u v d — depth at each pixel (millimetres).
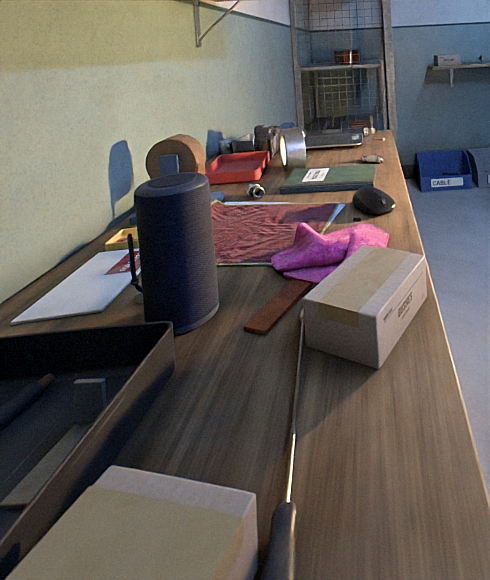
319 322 443
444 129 3873
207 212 512
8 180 599
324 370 420
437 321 484
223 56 1496
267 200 912
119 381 419
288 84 2652
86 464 313
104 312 539
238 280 595
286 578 251
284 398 389
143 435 364
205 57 1330
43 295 590
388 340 434
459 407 370
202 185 506
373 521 289
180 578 232
